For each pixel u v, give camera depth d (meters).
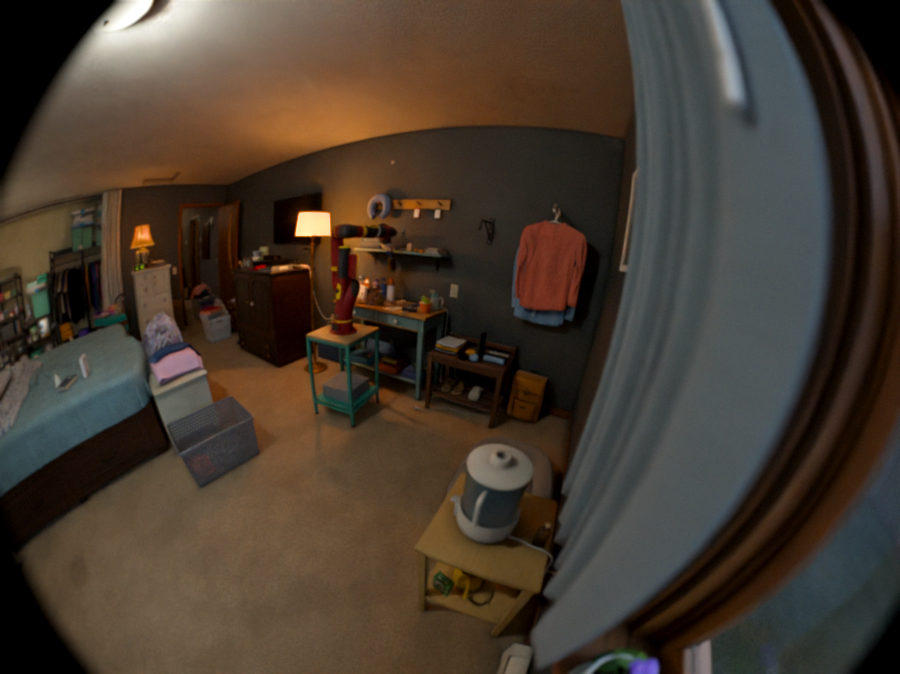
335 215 2.666
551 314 2.119
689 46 0.091
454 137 2.022
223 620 0.496
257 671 0.369
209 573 0.658
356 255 1.717
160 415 1.108
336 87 1.204
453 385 2.506
